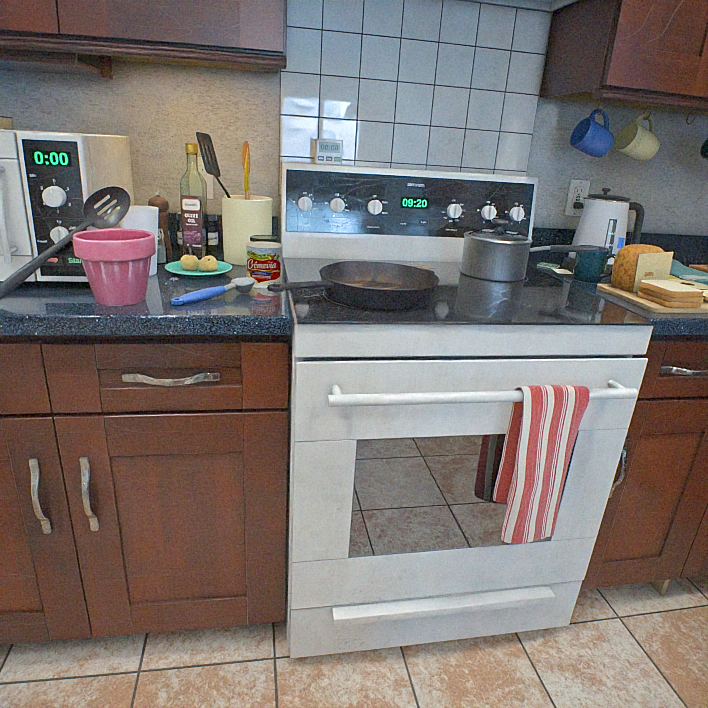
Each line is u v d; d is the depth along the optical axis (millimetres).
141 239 944
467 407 1077
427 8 1409
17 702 1162
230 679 1255
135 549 1155
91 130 1385
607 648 1397
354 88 1452
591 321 1070
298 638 1241
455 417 1081
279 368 1047
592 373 1100
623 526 1396
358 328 984
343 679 1275
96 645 1314
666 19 1230
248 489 1138
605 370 1103
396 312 1043
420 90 1483
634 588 1606
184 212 1335
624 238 1527
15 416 998
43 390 980
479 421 1095
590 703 1248
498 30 1460
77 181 987
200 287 1133
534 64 1510
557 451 1066
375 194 1474
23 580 1136
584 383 1106
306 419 1022
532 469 1055
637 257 1262
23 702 1163
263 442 1102
